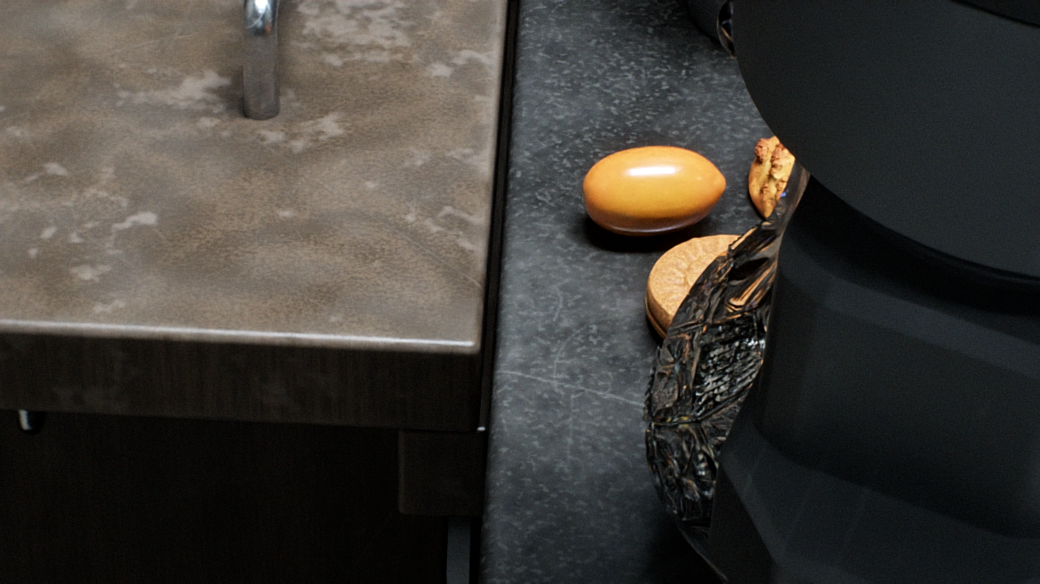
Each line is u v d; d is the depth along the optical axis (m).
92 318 0.582
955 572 0.330
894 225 0.298
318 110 0.665
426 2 0.717
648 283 0.584
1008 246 0.291
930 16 0.270
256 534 1.057
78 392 0.591
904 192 0.293
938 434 0.324
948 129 0.281
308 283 0.597
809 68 0.293
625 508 0.532
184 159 0.642
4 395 0.593
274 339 0.580
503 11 0.716
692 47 0.700
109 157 0.642
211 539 1.060
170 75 0.677
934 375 0.315
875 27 0.278
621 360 0.576
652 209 0.605
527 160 0.647
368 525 1.051
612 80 0.683
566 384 0.567
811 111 0.297
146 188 0.630
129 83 0.673
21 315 0.582
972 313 0.311
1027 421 0.314
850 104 0.290
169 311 0.586
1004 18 0.265
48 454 1.033
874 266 0.316
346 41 0.696
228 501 1.045
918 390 0.319
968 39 0.269
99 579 1.077
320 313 0.587
